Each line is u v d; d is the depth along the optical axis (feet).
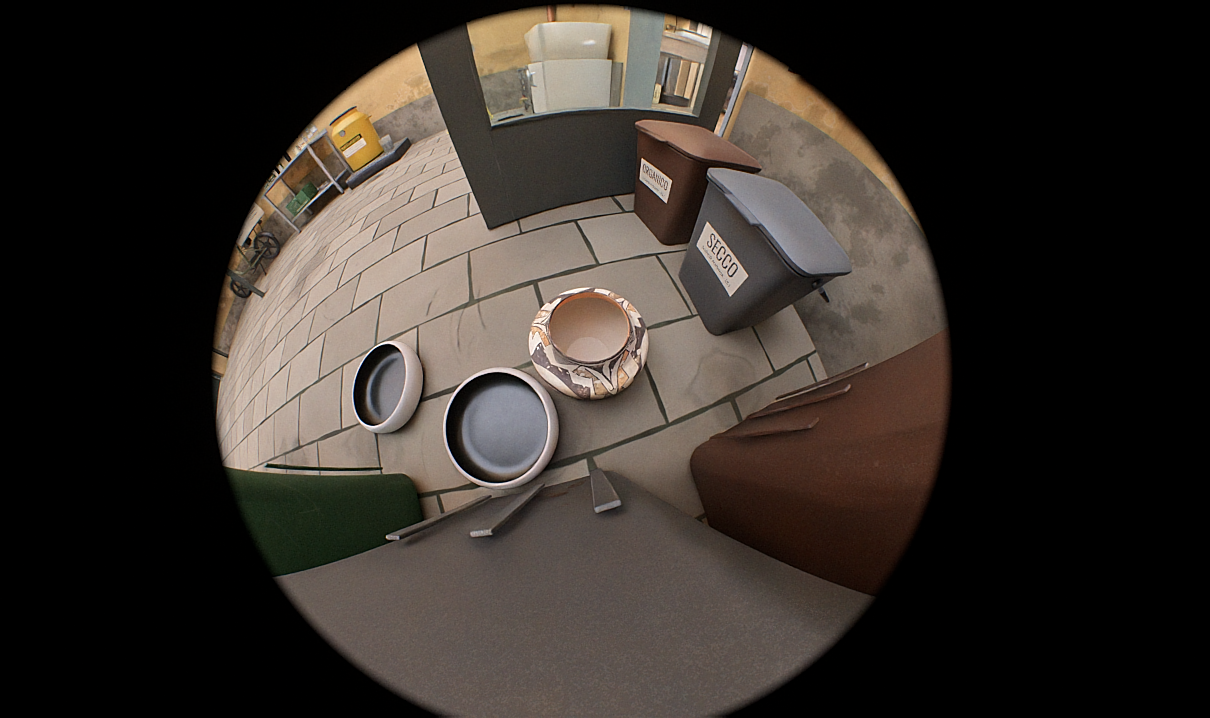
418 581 0.280
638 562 0.283
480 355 1.823
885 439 0.234
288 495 0.394
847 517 0.276
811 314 1.752
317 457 1.494
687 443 1.591
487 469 1.514
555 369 1.292
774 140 1.092
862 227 0.776
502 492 1.503
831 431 0.483
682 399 1.693
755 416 1.302
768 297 1.090
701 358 1.792
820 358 1.771
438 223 2.448
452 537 0.592
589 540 0.427
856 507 0.254
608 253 2.137
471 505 1.013
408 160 3.850
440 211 2.552
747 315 1.386
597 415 1.669
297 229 3.517
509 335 1.872
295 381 1.785
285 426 1.574
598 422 1.654
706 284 1.619
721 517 1.096
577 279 2.035
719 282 1.446
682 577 0.207
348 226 2.885
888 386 0.372
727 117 1.386
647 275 2.049
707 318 1.780
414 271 2.174
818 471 0.426
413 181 3.133
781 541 0.557
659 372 1.760
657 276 2.046
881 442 0.243
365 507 0.858
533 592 0.254
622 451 1.589
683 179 1.339
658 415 1.661
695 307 1.917
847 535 0.261
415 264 2.211
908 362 0.330
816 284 0.900
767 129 1.062
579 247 2.167
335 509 0.640
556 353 1.222
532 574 0.315
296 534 0.340
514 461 1.545
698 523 0.386
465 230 2.343
